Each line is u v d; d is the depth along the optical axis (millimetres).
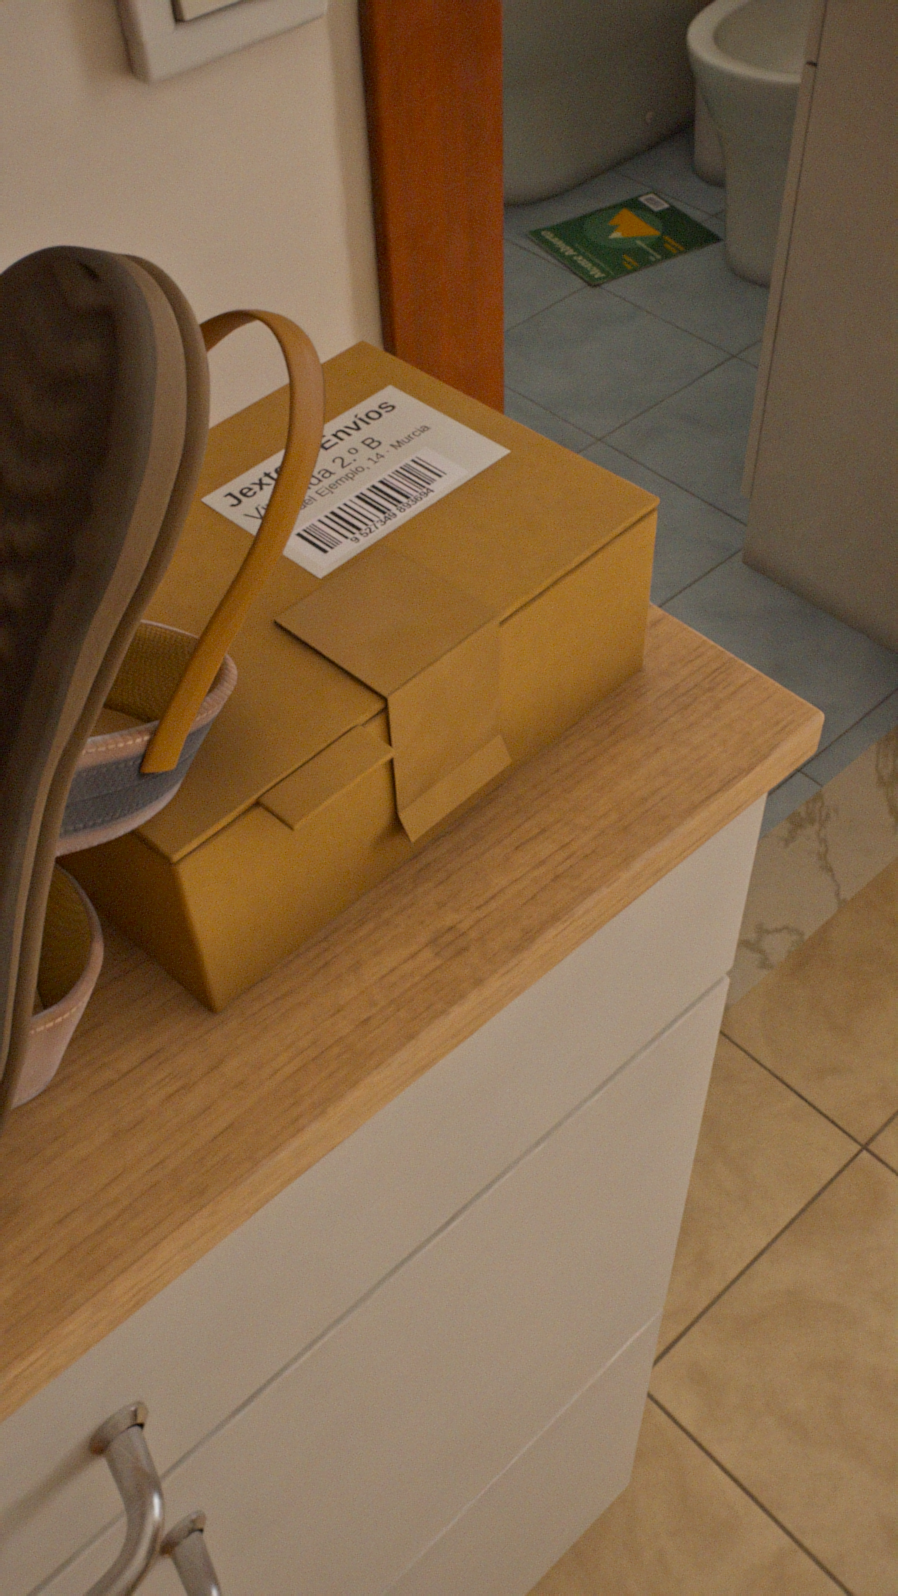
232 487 505
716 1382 1325
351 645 449
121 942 480
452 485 502
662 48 2678
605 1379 920
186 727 379
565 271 2559
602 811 510
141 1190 423
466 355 693
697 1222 1424
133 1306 417
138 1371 452
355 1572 759
